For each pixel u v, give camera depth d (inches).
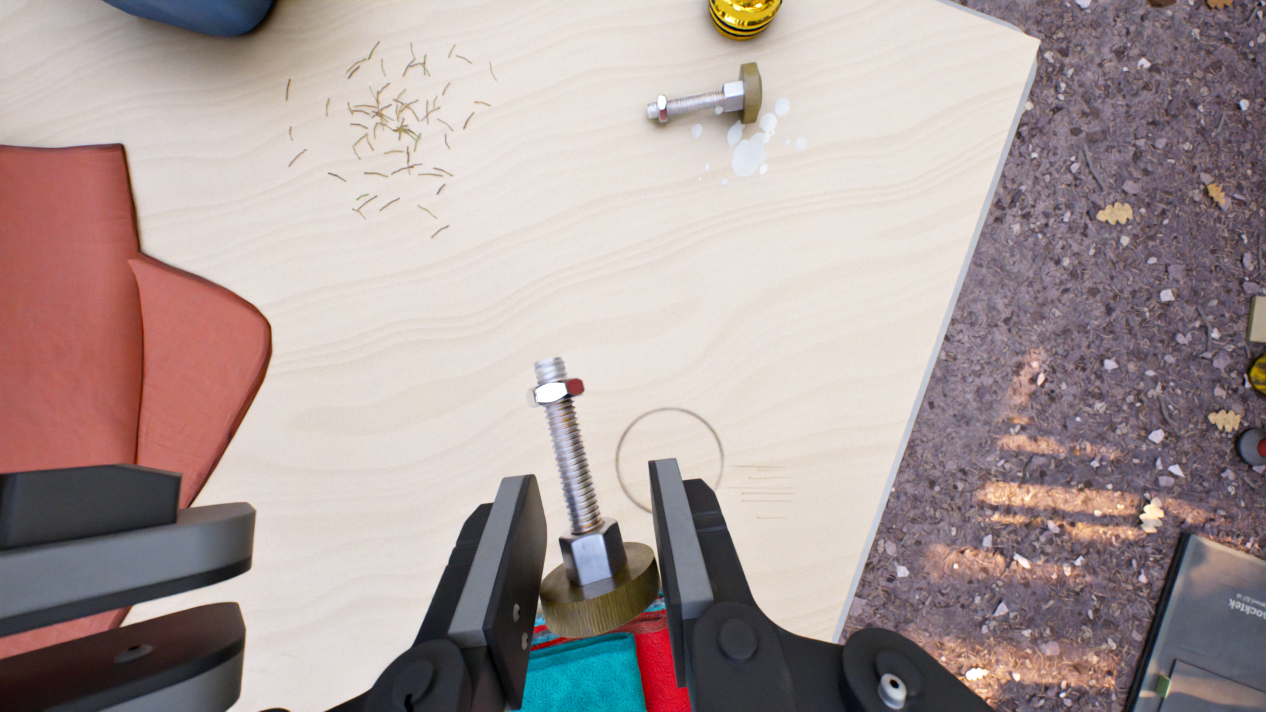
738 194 8.65
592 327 8.54
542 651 7.70
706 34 8.73
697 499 3.34
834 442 8.53
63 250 8.17
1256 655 35.43
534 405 3.54
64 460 8.06
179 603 8.28
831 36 8.77
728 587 2.60
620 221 8.60
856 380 8.57
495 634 2.37
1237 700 35.13
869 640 2.07
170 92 8.56
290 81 8.60
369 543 8.36
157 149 8.52
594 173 8.62
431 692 2.01
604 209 8.61
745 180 8.66
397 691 1.98
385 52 8.64
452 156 8.60
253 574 8.32
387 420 8.43
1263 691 35.35
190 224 8.49
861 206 8.67
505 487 3.44
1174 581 35.60
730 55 8.73
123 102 8.54
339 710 2.14
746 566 8.44
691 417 8.51
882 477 8.53
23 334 7.65
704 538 2.97
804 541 8.47
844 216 8.66
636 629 7.65
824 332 8.59
